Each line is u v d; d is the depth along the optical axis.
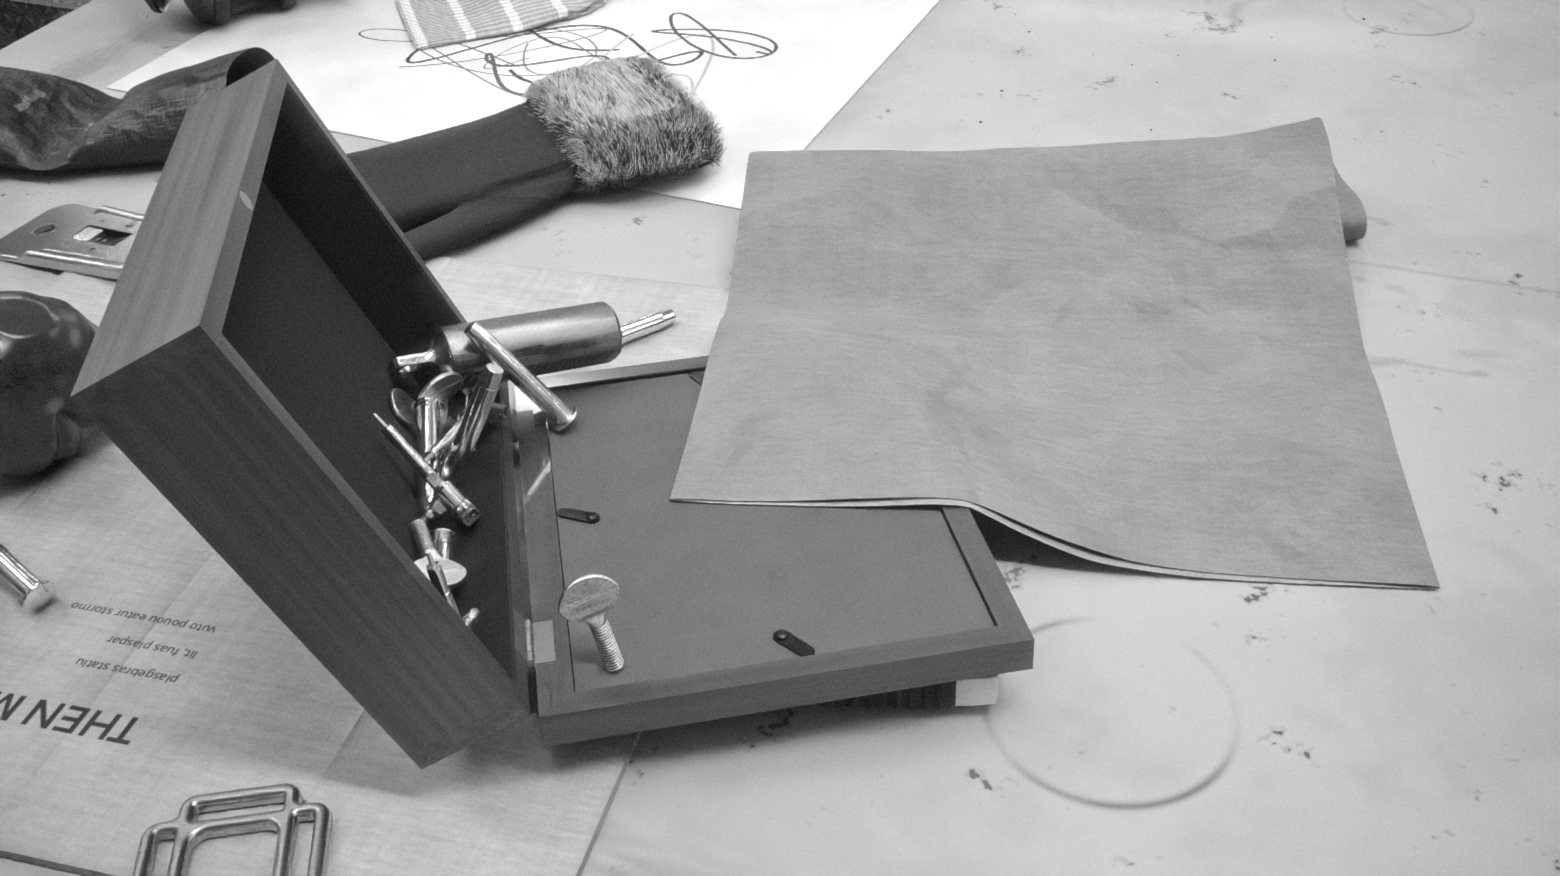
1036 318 0.661
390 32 0.947
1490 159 0.761
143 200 0.788
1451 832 0.445
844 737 0.483
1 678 0.514
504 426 0.575
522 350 0.579
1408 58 0.856
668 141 0.751
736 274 0.685
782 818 0.459
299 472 0.392
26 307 0.571
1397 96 0.820
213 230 0.417
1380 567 0.530
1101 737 0.478
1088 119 0.814
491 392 0.523
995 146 0.795
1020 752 0.475
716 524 0.529
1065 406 0.605
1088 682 0.497
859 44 0.902
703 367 0.618
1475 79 0.832
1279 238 0.673
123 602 0.541
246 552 0.402
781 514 0.532
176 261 0.411
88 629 0.531
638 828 0.458
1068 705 0.489
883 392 0.587
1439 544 0.541
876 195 0.701
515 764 0.474
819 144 0.805
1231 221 0.682
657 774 0.474
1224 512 0.557
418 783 0.470
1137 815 0.454
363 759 0.479
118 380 0.369
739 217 0.747
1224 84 0.840
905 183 0.704
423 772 0.474
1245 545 0.543
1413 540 0.541
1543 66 0.841
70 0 3.048
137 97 0.804
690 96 0.790
